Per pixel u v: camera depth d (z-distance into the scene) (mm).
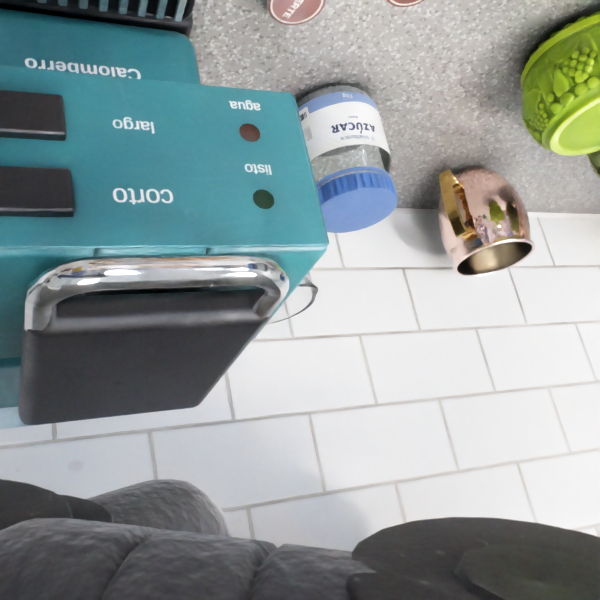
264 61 541
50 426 571
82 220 253
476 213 720
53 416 335
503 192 727
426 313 773
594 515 752
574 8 560
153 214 264
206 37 506
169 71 429
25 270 252
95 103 275
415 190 783
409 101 627
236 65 539
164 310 259
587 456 781
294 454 644
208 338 279
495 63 603
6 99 257
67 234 249
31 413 325
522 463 742
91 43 416
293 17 467
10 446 554
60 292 219
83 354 267
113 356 276
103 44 419
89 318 248
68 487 558
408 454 692
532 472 743
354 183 547
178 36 444
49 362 267
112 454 581
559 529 51
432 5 523
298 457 645
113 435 587
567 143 600
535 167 792
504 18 553
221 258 236
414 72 591
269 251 279
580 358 838
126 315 253
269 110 305
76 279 217
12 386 363
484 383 765
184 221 268
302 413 664
